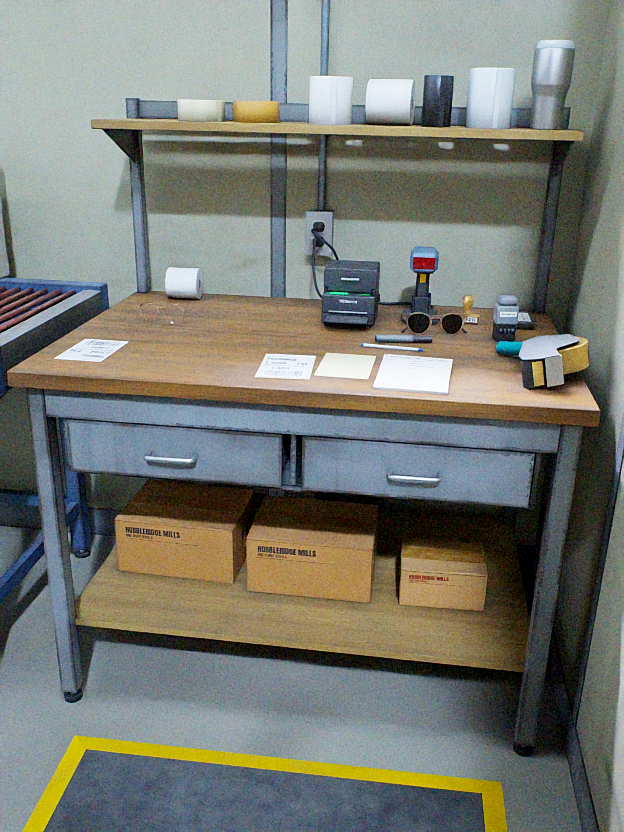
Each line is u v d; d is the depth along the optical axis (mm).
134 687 1955
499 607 1923
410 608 1911
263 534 1924
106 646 2100
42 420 1637
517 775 1721
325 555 1896
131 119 1952
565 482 1525
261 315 2027
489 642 1796
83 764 1713
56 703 1898
